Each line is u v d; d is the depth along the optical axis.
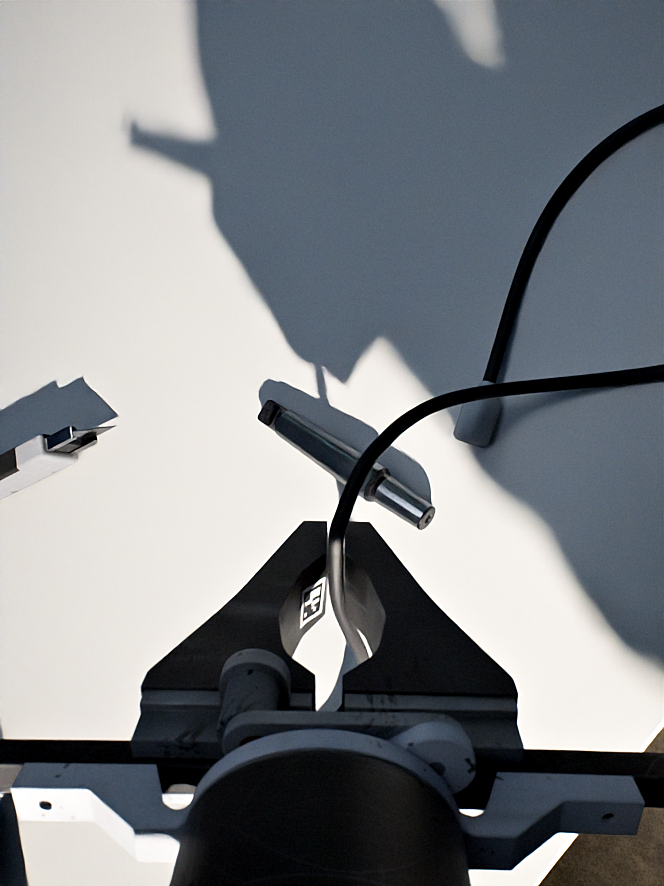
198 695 0.141
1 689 0.404
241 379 0.340
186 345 0.365
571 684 0.234
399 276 0.298
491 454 0.263
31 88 0.495
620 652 0.228
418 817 0.103
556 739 0.234
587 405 0.246
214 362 0.352
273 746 0.111
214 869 0.095
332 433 0.305
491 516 0.259
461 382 0.274
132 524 0.366
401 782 0.107
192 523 0.342
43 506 0.410
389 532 0.281
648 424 0.234
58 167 0.460
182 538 0.344
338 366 0.309
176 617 0.338
